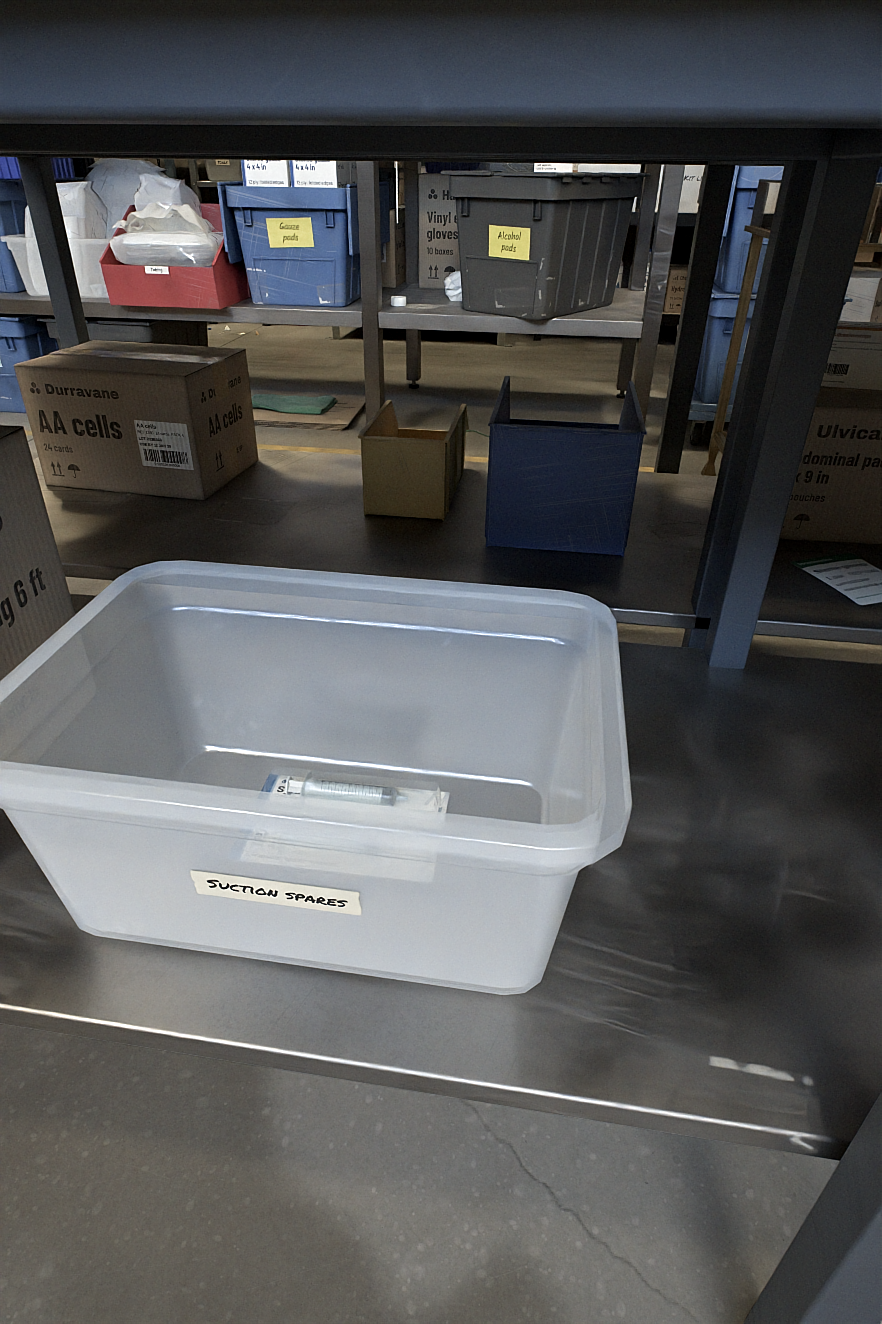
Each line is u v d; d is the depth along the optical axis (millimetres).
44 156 1319
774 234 755
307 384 3232
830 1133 447
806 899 590
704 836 645
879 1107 393
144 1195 682
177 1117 738
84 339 1490
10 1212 670
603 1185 693
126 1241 653
